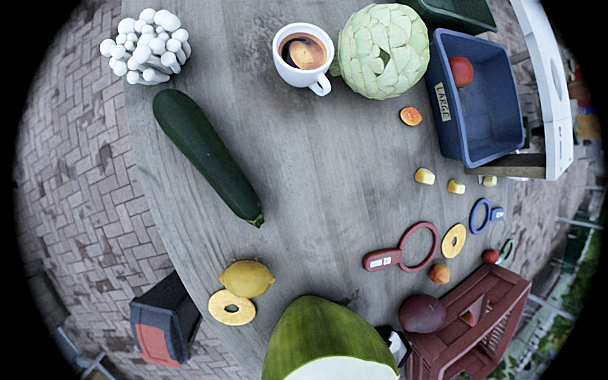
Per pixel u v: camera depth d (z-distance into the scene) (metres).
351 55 0.140
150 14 0.108
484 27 0.177
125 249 0.889
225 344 0.230
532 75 1.427
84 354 0.853
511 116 0.228
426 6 0.155
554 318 1.333
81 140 0.735
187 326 0.704
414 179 0.247
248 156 0.203
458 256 0.293
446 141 0.226
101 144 0.778
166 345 0.522
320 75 0.157
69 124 0.691
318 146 0.216
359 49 0.130
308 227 0.227
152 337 0.515
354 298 0.256
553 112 0.106
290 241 0.225
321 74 0.157
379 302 0.268
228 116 0.193
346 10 0.196
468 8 0.207
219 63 0.181
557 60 0.107
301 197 0.220
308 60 0.159
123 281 0.905
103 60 0.689
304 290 0.239
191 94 0.180
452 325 0.229
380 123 0.226
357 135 0.222
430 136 0.243
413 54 0.119
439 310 0.223
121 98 0.769
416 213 0.255
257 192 0.210
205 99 0.185
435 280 0.253
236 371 1.162
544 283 2.531
